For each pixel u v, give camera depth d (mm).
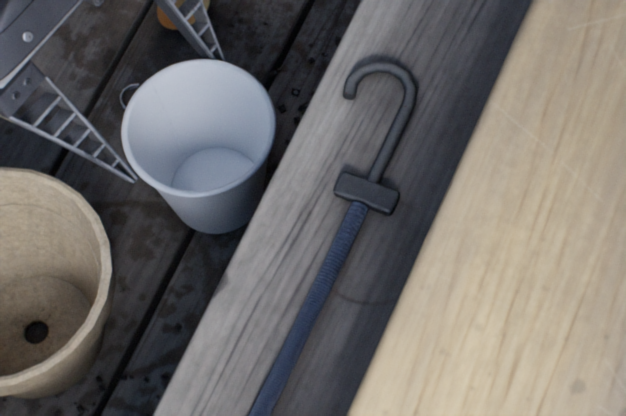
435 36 634
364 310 581
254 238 597
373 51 632
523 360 445
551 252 459
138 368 838
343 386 568
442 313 452
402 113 612
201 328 582
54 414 829
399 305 455
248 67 920
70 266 837
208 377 573
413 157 609
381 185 598
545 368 443
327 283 579
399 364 446
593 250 459
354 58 631
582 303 451
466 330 450
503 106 482
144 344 844
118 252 870
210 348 578
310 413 564
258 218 601
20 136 908
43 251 835
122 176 798
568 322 449
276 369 565
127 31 937
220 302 586
